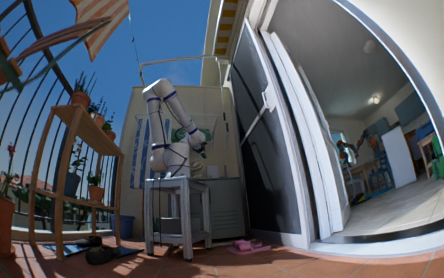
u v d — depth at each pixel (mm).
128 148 1909
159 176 1436
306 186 926
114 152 1177
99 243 758
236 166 2068
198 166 1668
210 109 2389
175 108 1364
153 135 1248
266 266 565
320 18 1828
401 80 2785
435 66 144
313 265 446
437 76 146
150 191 960
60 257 314
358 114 4496
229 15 1914
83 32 270
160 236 781
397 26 235
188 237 774
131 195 1667
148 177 1422
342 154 3499
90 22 339
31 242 269
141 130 1614
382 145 4061
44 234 431
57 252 318
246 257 755
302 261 524
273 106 1106
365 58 2402
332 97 3656
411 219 359
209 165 2013
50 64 190
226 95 2562
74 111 653
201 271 571
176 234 867
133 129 2036
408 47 223
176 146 1159
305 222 713
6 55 70
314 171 964
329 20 1829
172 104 1346
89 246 652
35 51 217
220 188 1547
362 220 847
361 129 4711
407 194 846
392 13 231
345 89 3355
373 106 4058
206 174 1956
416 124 2649
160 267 595
